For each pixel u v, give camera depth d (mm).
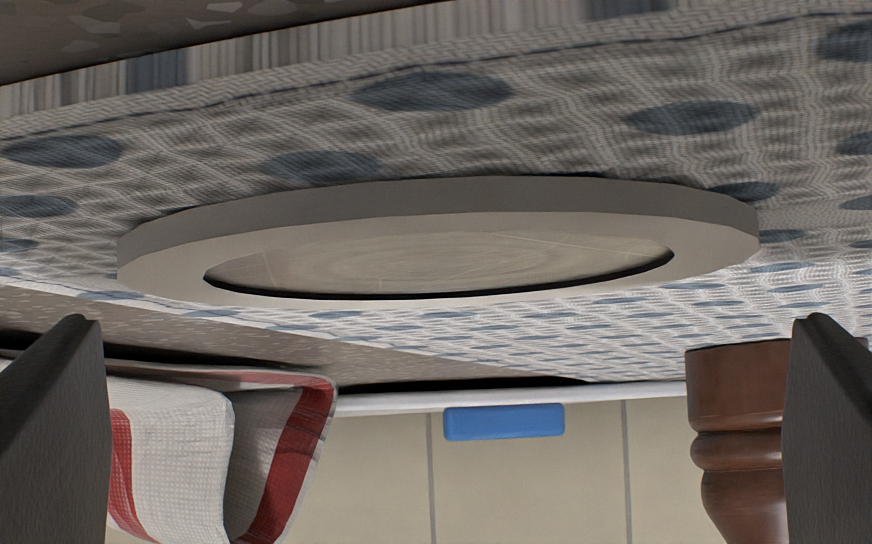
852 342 94
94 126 89
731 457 321
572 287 162
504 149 102
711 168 112
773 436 316
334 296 174
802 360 98
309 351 322
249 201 112
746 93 89
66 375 92
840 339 94
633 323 260
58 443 89
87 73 83
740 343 327
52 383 89
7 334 252
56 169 101
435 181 108
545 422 527
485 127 95
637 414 623
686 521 609
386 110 90
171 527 345
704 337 308
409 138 97
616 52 78
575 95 88
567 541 627
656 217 114
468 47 76
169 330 257
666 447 617
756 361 319
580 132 98
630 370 434
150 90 81
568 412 635
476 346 298
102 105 84
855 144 105
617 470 623
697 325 273
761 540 322
